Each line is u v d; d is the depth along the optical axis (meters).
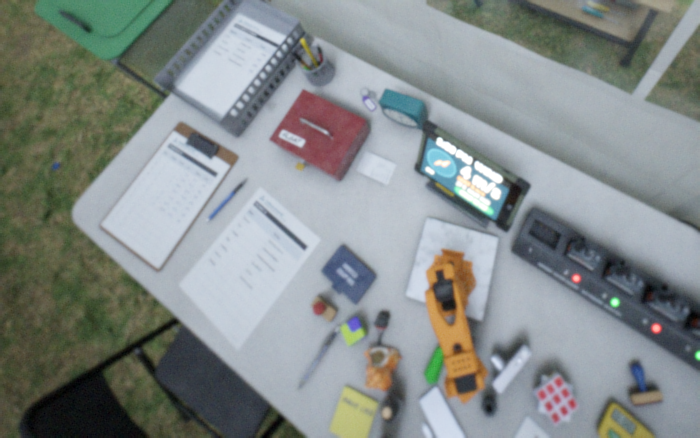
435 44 1.254
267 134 1.302
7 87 2.407
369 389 0.974
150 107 2.230
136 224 1.210
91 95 2.319
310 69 1.343
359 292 1.056
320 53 1.307
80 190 2.065
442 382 0.965
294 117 1.232
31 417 0.984
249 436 1.119
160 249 1.169
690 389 0.912
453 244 1.084
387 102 1.183
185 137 1.324
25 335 1.784
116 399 1.113
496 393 0.945
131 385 1.657
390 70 1.635
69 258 1.916
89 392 1.095
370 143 1.253
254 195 1.216
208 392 1.245
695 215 1.226
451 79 1.391
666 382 0.922
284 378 1.002
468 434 0.917
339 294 1.060
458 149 1.048
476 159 1.028
